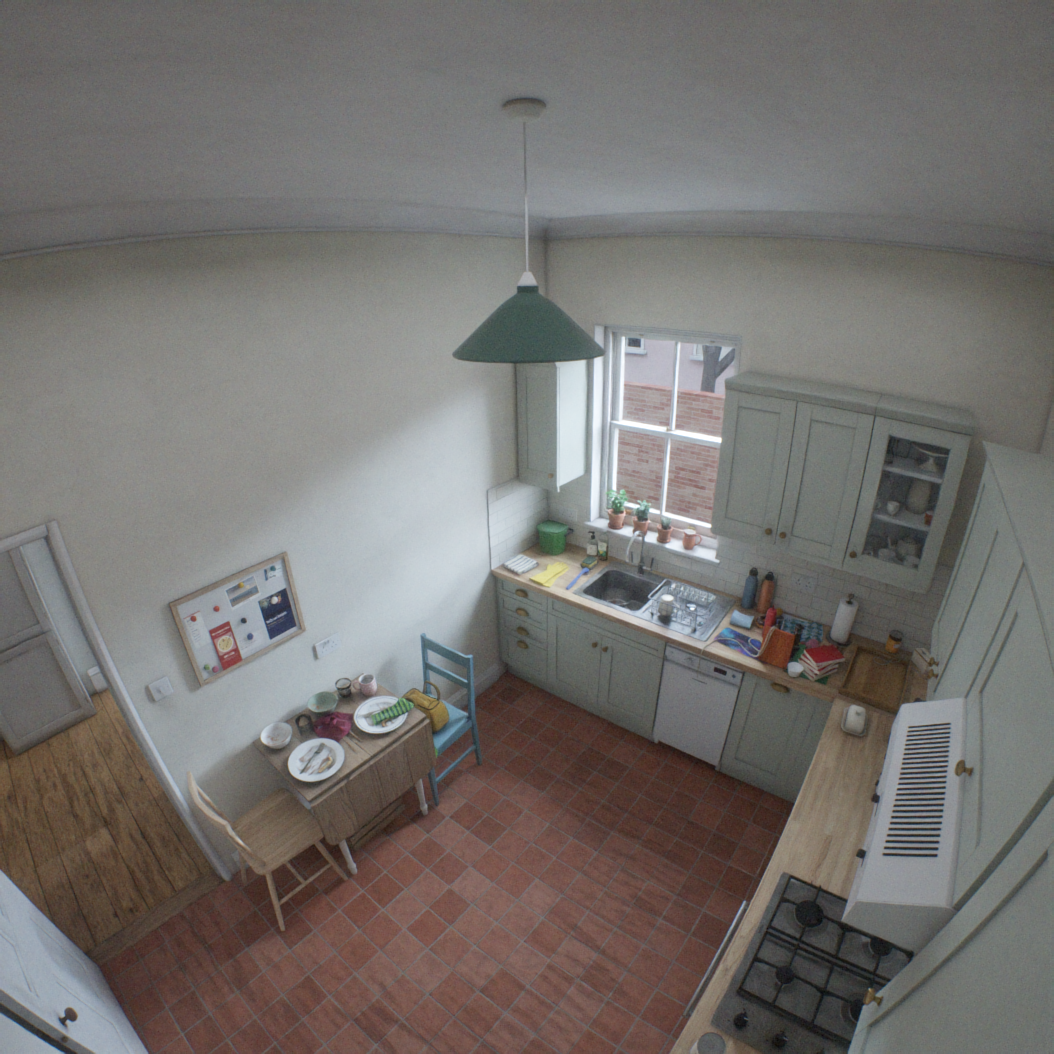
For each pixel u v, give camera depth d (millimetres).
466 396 2948
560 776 3094
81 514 1569
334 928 2195
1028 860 464
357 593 2696
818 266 2240
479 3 538
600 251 2910
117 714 3410
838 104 796
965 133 783
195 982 1853
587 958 2086
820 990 1159
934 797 846
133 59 521
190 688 2055
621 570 3474
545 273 3179
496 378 3098
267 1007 1808
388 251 2283
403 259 2361
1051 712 563
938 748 954
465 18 578
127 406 1612
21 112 556
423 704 2811
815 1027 1075
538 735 3406
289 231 1888
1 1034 721
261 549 2201
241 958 1997
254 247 1803
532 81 827
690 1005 1335
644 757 3200
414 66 732
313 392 2207
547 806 2896
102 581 1677
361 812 2314
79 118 651
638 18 574
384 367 2465
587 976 2008
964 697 1066
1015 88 540
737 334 2621
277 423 2112
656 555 3428
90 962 1740
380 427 2546
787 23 535
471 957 2100
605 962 2064
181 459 1825
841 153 1115
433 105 936
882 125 858
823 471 2300
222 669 2155
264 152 1116
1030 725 637
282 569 2298
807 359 2444
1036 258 1617
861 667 2476
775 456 2416
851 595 2584
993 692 878
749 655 2643
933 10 417
